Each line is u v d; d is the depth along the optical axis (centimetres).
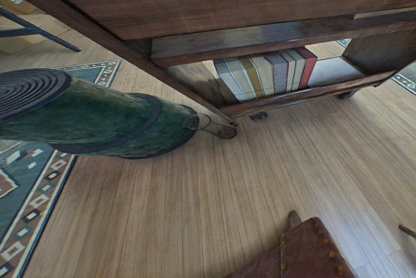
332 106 74.3
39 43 116.7
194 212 45.7
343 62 66.4
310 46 114.6
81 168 54.3
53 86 28.9
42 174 52.5
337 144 60.8
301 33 22.3
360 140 62.0
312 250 22.1
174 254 39.7
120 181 51.4
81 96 31.5
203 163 55.6
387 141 61.7
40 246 40.7
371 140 62.0
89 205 46.9
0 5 142.9
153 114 46.8
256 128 65.7
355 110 72.7
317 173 53.3
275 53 35.3
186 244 41.0
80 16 11.5
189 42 20.3
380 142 61.4
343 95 70.3
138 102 45.2
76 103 30.7
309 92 45.0
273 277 22.3
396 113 71.5
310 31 22.8
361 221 44.4
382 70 54.8
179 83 22.8
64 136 32.5
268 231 42.8
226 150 59.0
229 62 33.4
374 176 52.7
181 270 37.8
